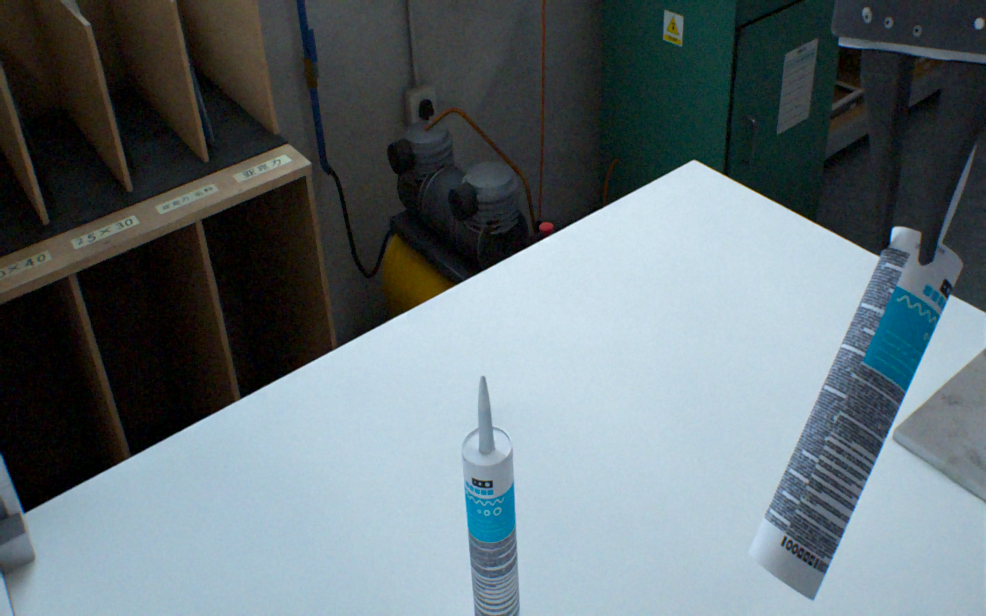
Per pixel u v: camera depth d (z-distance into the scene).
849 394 0.592
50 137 1.798
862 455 0.588
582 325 1.348
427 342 1.338
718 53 2.314
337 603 0.990
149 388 2.261
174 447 1.195
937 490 1.066
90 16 1.877
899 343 0.586
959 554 0.994
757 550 0.605
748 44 2.283
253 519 1.091
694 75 2.406
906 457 1.109
